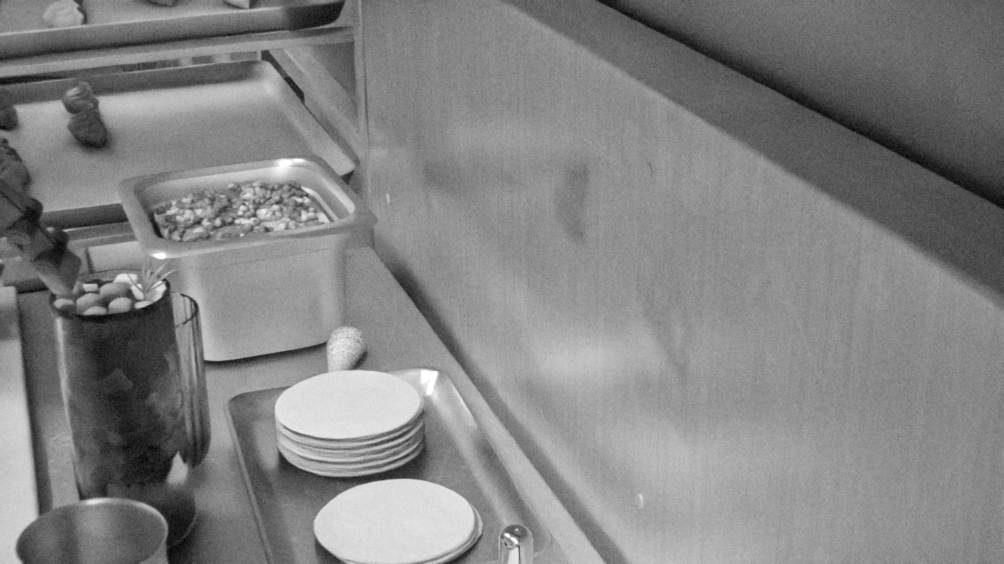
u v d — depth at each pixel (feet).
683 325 2.218
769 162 1.895
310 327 3.389
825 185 1.789
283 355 3.409
